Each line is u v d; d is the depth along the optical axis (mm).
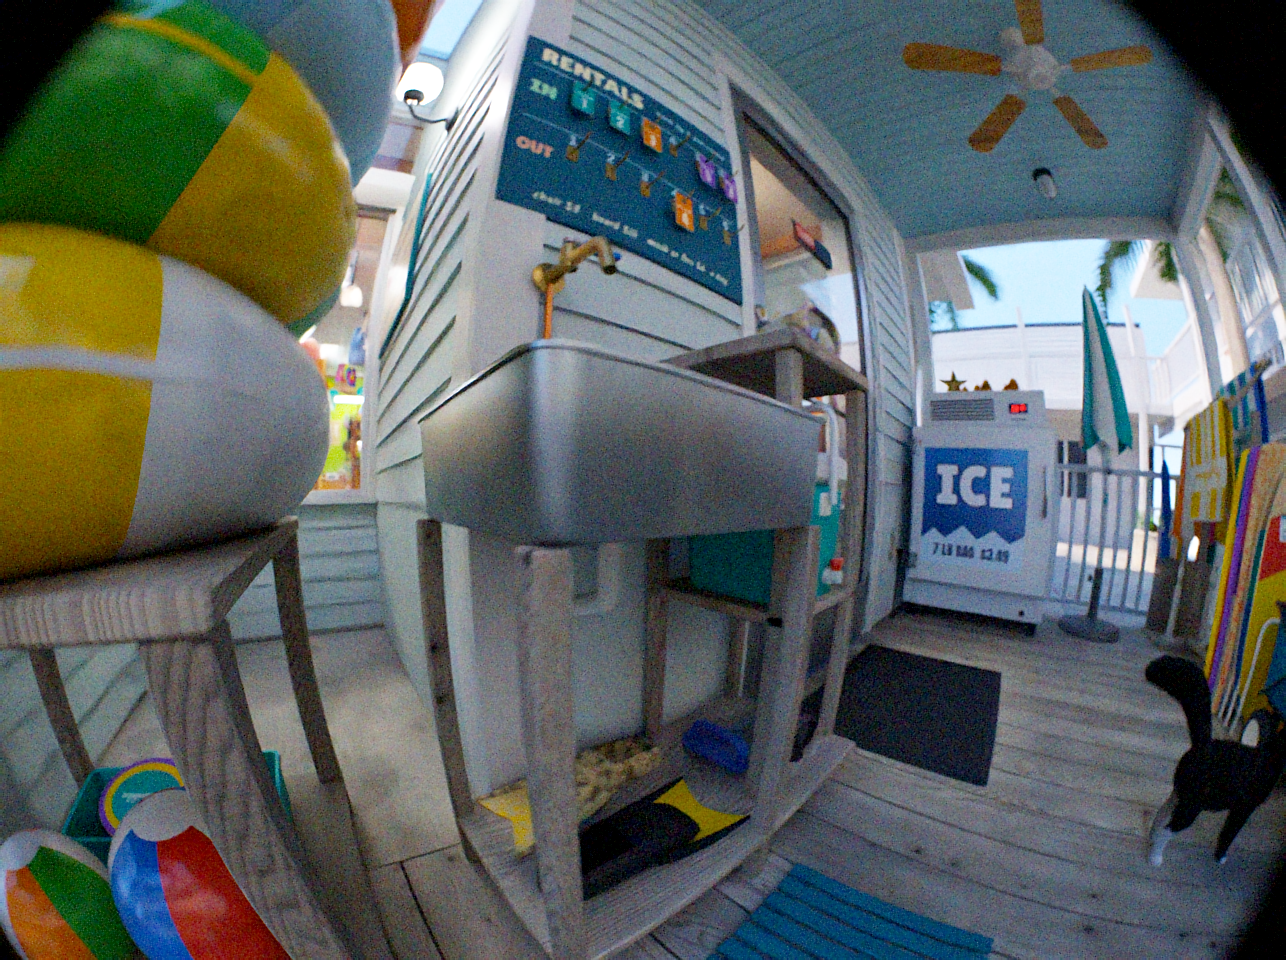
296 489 308
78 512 96
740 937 423
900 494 1962
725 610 656
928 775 736
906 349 1994
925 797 666
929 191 1578
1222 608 447
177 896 137
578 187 605
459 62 1013
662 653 804
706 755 710
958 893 401
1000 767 685
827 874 529
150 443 130
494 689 625
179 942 110
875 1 498
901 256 3354
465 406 339
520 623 265
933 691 1129
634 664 821
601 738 783
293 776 579
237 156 124
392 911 432
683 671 930
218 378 167
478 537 589
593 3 518
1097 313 1109
